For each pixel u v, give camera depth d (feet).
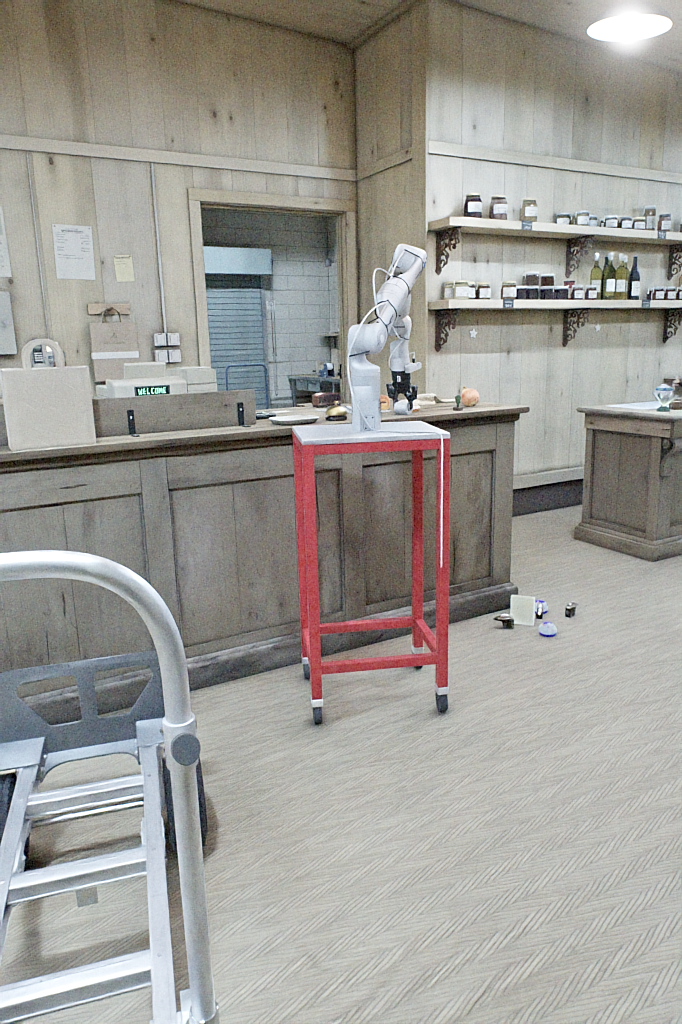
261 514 8.590
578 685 8.333
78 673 5.768
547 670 8.725
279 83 14.470
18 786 5.181
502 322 15.079
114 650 8.021
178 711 2.910
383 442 7.046
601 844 5.734
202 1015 3.251
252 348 32.605
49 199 12.864
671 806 6.170
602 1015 4.297
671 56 15.325
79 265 13.299
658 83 15.945
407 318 8.884
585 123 15.154
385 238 15.014
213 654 8.561
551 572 12.308
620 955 4.708
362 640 9.518
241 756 7.084
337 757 7.024
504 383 15.418
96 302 13.572
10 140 12.353
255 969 4.675
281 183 14.879
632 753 6.960
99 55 12.820
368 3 13.234
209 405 8.435
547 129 14.703
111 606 7.909
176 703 2.901
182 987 4.558
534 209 14.154
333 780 6.659
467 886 5.333
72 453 7.250
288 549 8.860
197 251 14.254
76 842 5.917
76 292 13.370
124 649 8.075
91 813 5.614
